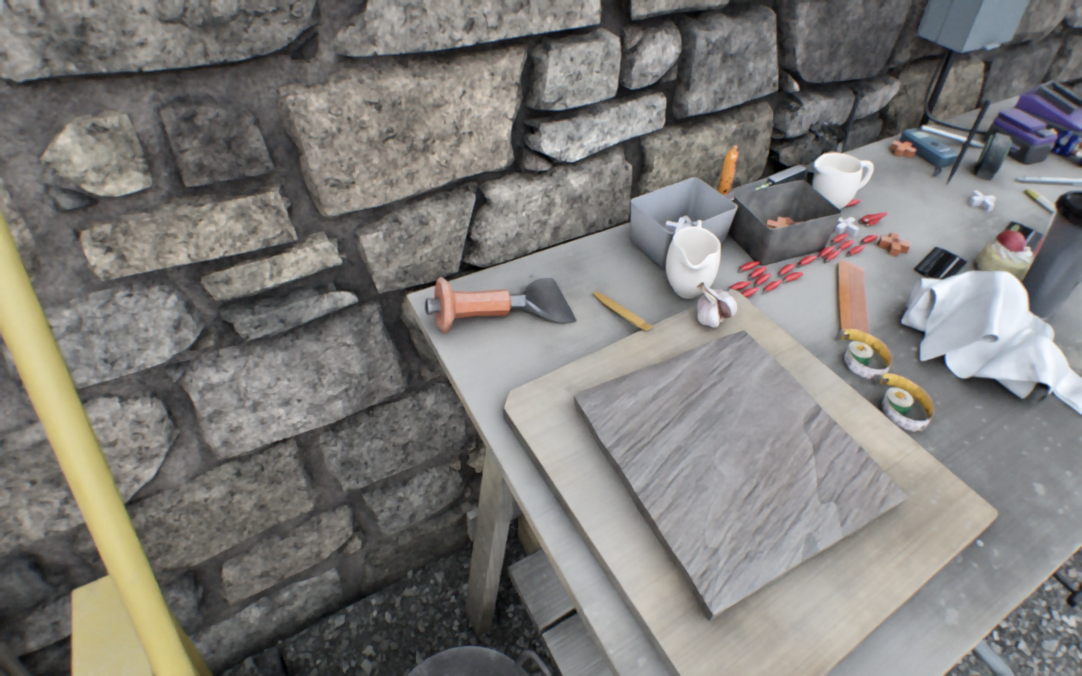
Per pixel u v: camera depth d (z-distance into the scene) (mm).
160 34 685
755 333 905
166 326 882
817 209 1099
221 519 1133
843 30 1301
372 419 1201
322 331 1024
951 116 1698
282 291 971
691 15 1119
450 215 1033
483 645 1411
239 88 783
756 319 927
